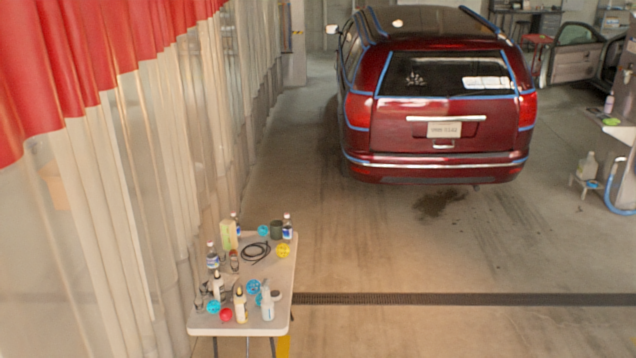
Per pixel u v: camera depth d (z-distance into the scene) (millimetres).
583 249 4442
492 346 3439
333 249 4494
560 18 10737
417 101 4496
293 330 3601
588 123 7213
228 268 3071
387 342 3485
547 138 6733
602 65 7963
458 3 10763
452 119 4520
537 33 11059
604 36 8265
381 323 3652
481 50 4483
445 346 3445
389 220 4922
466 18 5359
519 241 4567
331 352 3410
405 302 3852
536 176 5731
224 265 3098
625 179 4832
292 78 8955
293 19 8471
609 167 5075
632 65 4620
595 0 11103
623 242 4530
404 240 4607
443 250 4457
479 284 4031
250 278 2980
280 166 6063
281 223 3337
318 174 5854
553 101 8120
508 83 4488
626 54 4778
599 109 5047
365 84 4563
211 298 2825
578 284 4014
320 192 5458
